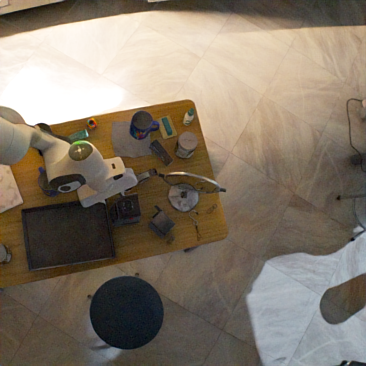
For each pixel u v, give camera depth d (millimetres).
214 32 2849
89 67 2668
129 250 1708
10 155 1108
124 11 2796
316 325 2497
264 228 2588
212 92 2742
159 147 1754
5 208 1659
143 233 1731
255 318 2460
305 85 2854
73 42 2694
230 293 2473
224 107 2729
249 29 2895
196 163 1826
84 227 1700
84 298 2357
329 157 2757
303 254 2585
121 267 2424
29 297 2313
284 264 2555
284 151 2719
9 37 2644
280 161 2699
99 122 1808
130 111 1838
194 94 2721
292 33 2941
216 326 2421
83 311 2339
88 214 1713
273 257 2556
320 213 2660
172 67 2744
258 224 2588
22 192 1699
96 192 1440
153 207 1760
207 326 2414
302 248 2593
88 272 2392
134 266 2435
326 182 2714
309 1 3042
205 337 2398
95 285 2381
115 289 1935
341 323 2520
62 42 2684
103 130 1803
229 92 2759
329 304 2537
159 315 1946
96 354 2295
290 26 2954
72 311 2331
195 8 2875
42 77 2612
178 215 1766
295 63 2884
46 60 2641
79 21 2735
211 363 2367
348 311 2543
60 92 2605
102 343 2313
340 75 2920
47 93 2592
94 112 2605
